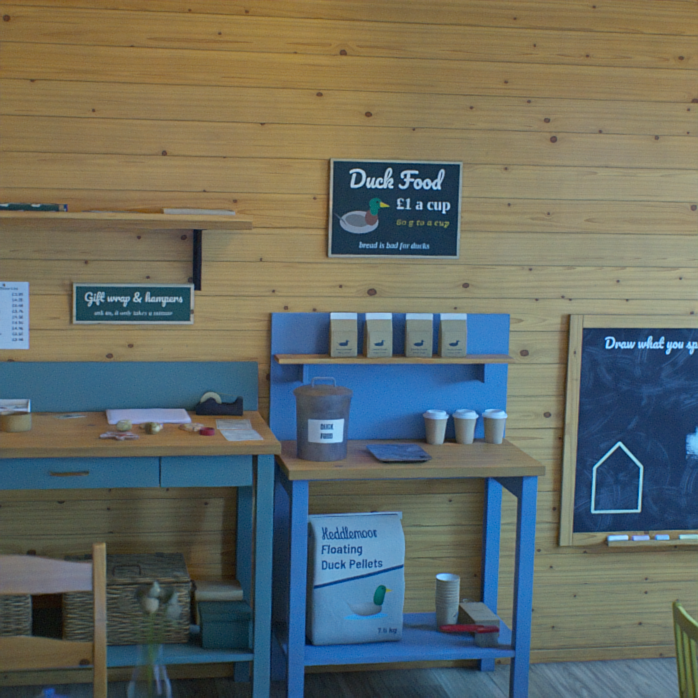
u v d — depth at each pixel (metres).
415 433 4.804
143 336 4.610
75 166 4.498
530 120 4.755
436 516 4.881
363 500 4.824
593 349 4.891
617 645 5.073
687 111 4.854
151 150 4.535
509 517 4.931
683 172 4.881
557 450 4.931
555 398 4.904
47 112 4.460
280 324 4.667
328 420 4.399
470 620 4.691
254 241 4.636
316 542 4.493
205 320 4.641
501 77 4.717
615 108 4.805
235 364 4.657
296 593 4.380
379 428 4.778
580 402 4.908
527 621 4.537
